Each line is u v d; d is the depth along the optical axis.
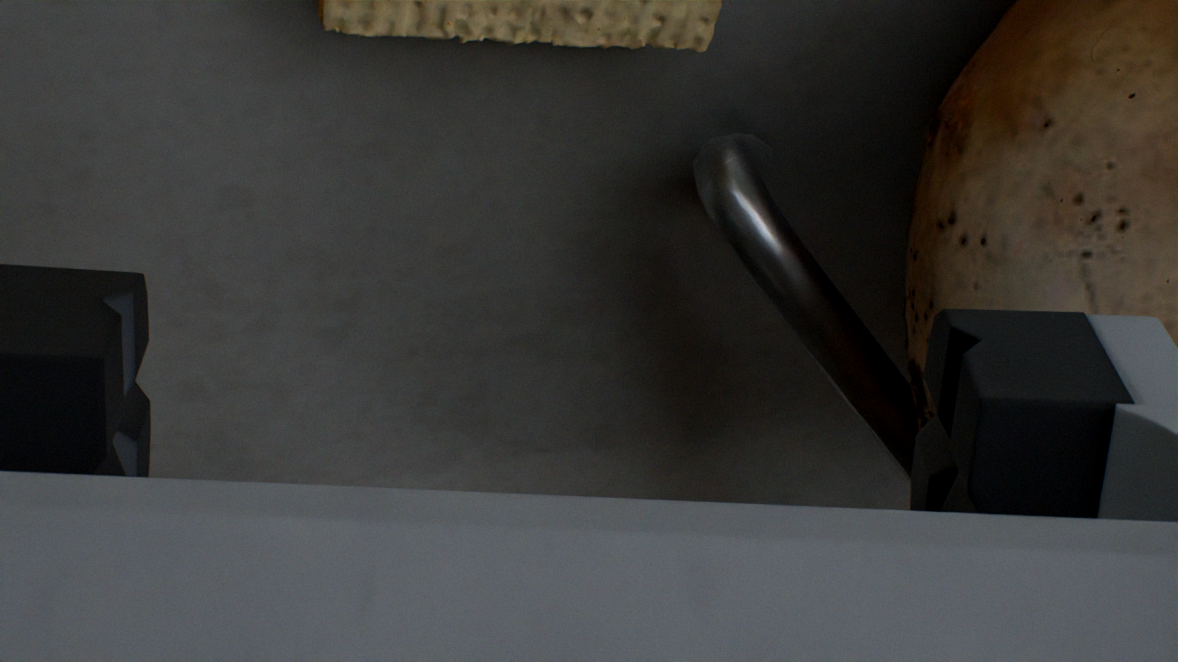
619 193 0.328
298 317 0.333
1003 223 0.267
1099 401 0.142
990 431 0.143
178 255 0.320
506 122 0.315
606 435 0.363
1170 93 0.259
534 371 0.350
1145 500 0.140
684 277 0.343
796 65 0.318
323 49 0.300
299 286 0.328
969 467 0.144
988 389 0.143
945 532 0.106
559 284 0.338
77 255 0.316
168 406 0.340
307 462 0.354
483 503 0.107
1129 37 0.263
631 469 0.370
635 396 0.358
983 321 0.153
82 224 0.313
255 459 0.351
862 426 0.374
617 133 0.320
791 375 0.362
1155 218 0.257
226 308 0.329
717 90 0.319
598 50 0.310
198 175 0.311
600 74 0.313
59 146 0.303
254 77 0.301
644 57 0.312
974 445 0.143
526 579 0.099
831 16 0.314
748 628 0.097
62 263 0.317
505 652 0.094
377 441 0.354
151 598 0.096
